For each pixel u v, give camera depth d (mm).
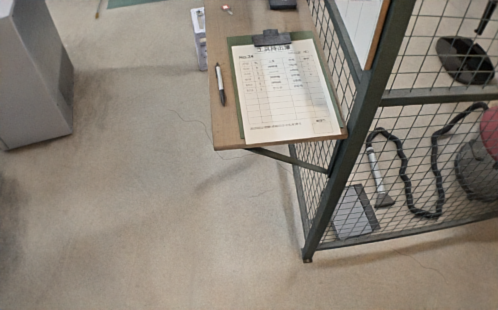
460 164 1813
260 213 1826
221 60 1019
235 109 939
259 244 1752
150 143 2023
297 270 1688
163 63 2301
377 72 711
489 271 1630
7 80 1600
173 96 2173
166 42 2391
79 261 1706
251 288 1651
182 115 2107
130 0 2629
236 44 1043
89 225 1798
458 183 1878
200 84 2212
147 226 1798
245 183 1904
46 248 1733
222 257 1723
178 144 2017
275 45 1039
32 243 1743
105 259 1714
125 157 1983
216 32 1073
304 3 1137
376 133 2003
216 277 1677
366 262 1695
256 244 1752
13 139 1944
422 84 2209
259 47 1035
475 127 2053
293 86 967
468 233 1738
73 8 2627
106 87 2221
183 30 2443
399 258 1696
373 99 781
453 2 2645
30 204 1849
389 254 1708
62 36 2472
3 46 1439
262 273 1684
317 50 1030
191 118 2096
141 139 2036
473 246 1702
